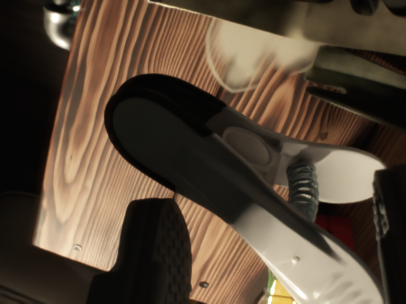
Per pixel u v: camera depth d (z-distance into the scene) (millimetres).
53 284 1189
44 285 1167
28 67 1217
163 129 129
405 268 94
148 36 322
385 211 106
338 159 150
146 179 390
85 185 403
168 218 129
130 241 120
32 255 1275
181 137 128
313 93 278
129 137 135
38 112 1291
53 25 401
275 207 122
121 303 106
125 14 315
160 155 134
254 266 431
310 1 277
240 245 419
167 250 125
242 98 340
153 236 120
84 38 329
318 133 347
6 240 1299
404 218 103
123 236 122
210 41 319
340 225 377
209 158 127
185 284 135
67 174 399
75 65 341
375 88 300
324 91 280
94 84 348
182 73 334
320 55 302
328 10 277
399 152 346
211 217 405
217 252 427
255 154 129
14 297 1099
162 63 332
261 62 323
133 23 318
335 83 291
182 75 335
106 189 402
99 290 110
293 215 121
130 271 112
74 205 417
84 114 364
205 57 326
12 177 1437
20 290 1119
